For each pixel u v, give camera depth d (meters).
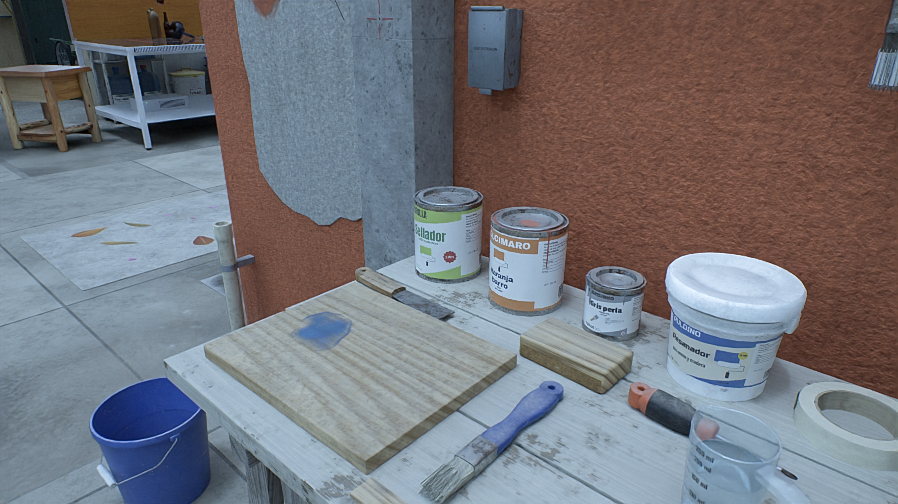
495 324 0.814
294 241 1.545
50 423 1.795
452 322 0.811
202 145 5.288
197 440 1.475
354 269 1.396
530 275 0.803
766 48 0.690
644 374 0.699
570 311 0.842
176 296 2.574
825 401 0.634
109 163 4.682
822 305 0.730
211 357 0.713
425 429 0.600
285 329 0.756
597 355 0.682
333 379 0.656
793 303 0.597
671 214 0.827
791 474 0.538
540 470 0.554
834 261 0.707
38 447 1.699
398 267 0.979
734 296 0.606
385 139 1.037
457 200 0.918
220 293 2.595
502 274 0.820
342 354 0.703
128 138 5.542
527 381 0.685
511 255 0.800
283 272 1.634
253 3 1.351
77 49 5.558
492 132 0.999
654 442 0.591
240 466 1.634
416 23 0.924
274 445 0.584
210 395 0.657
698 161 0.781
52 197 3.863
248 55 1.428
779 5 0.669
